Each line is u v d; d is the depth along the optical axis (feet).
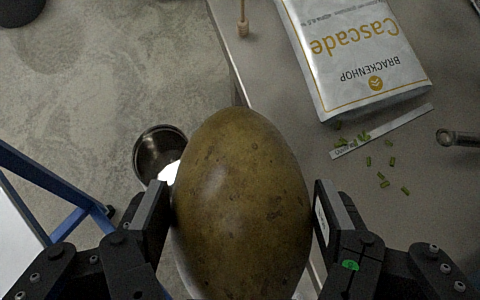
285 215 0.440
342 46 1.585
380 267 0.322
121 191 4.499
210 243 0.427
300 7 1.677
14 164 2.495
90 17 5.514
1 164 2.397
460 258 1.373
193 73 5.095
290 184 0.467
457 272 0.315
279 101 1.640
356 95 1.511
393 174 1.502
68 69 5.179
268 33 1.779
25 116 4.920
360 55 1.570
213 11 1.838
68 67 5.192
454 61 1.694
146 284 0.284
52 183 2.977
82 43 5.340
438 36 1.748
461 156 1.522
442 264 0.318
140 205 0.426
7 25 5.426
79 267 0.349
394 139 1.558
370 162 1.503
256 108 1.630
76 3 5.625
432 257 0.327
